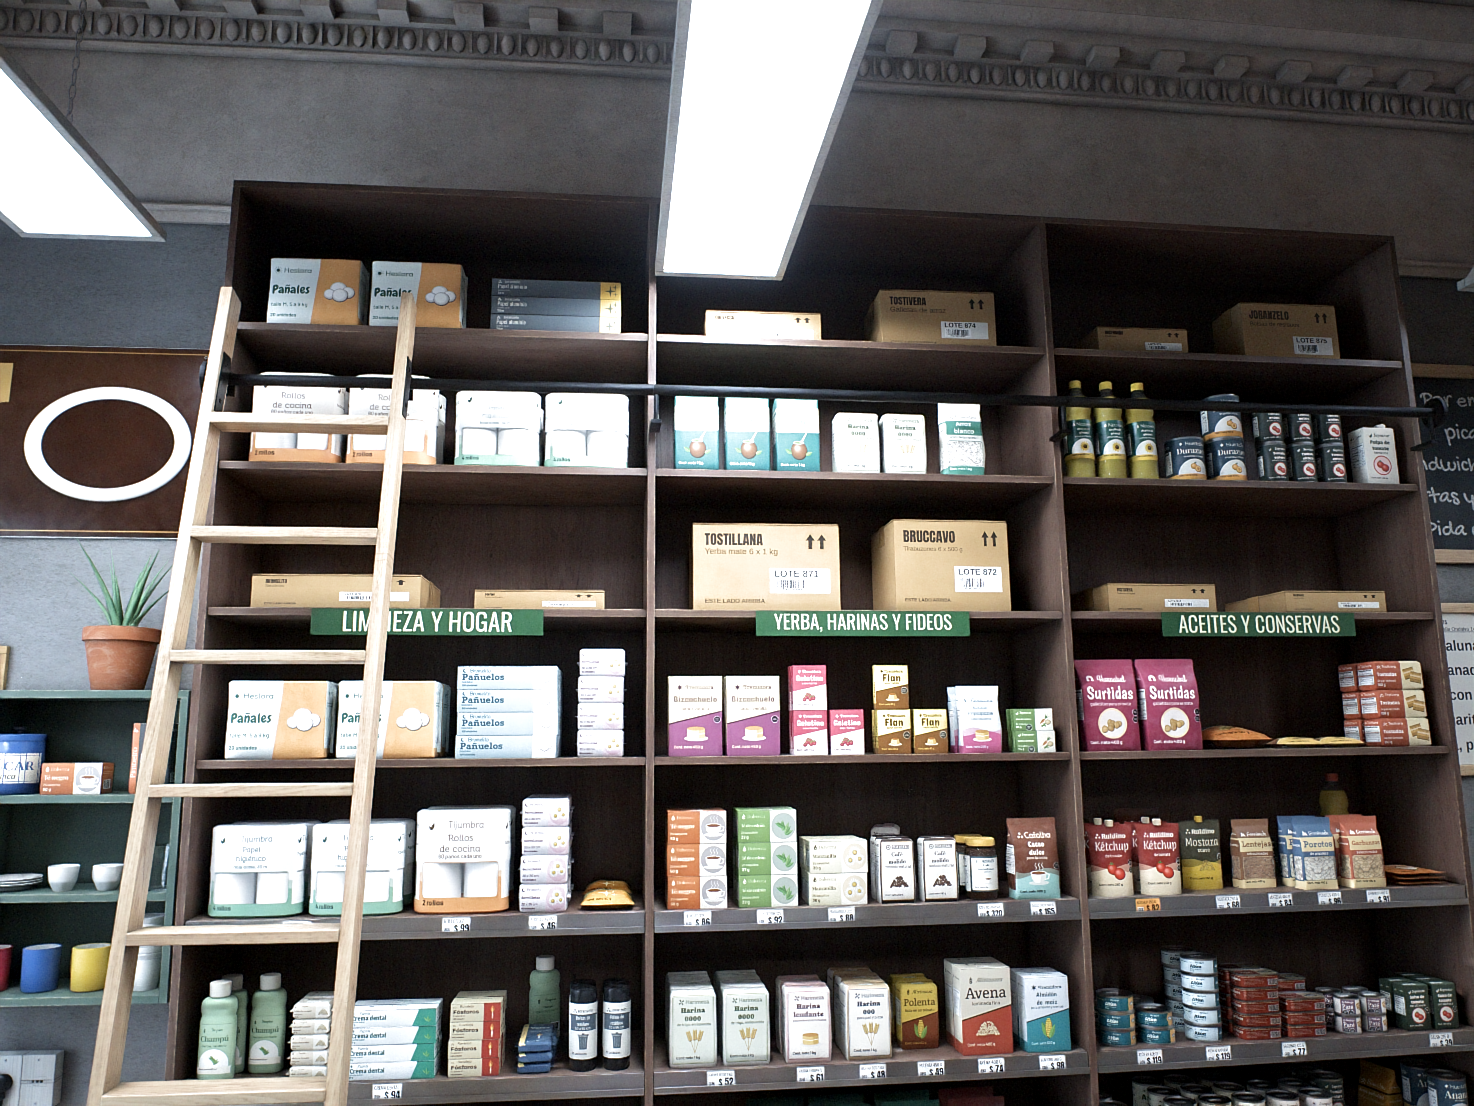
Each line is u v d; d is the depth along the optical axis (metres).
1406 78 3.308
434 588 2.642
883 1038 2.395
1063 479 2.659
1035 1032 2.431
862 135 3.167
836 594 2.621
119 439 2.765
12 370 2.764
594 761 2.414
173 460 2.771
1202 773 2.927
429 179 2.992
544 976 2.513
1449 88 3.379
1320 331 2.914
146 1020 2.542
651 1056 2.310
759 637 2.856
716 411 2.605
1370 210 3.322
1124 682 2.613
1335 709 3.003
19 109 1.890
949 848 2.484
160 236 2.369
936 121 3.203
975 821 2.835
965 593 2.632
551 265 2.973
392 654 2.742
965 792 2.845
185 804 2.293
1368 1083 2.726
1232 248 2.920
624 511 2.875
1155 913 2.484
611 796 2.742
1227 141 3.306
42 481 2.725
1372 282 2.942
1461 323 3.288
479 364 2.753
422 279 2.582
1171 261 3.000
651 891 2.370
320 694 2.389
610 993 2.350
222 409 2.336
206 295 2.865
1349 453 3.034
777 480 2.602
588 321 2.608
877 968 2.741
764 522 2.913
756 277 2.616
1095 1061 2.413
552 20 3.001
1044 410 2.721
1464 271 3.304
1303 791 2.951
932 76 3.185
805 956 2.726
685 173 2.145
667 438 2.924
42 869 2.561
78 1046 2.515
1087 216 3.204
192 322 2.848
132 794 2.443
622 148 3.074
